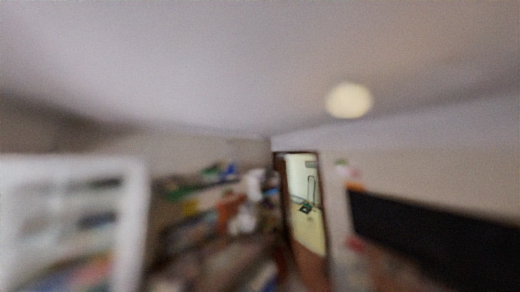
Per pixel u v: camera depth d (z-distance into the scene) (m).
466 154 0.812
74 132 0.798
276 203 1.889
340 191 1.398
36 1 0.220
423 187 0.942
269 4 0.232
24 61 0.337
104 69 0.400
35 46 0.311
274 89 0.552
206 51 0.337
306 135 1.773
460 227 0.770
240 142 1.833
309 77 0.466
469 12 0.253
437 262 0.835
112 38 0.293
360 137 1.265
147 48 0.323
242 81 0.484
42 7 0.229
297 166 3.433
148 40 0.300
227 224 1.351
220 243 1.128
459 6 0.241
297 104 0.737
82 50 0.325
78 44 0.307
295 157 3.507
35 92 0.424
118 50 0.328
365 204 1.149
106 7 0.231
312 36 0.299
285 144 2.103
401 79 0.493
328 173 1.517
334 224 1.428
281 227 1.792
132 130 0.998
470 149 0.802
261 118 1.035
